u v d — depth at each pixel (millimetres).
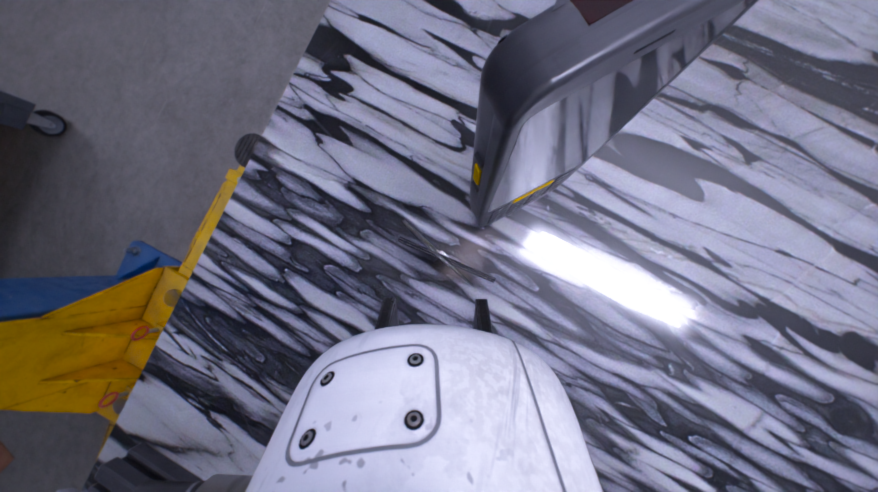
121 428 249
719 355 211
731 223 213
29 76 1297
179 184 1211
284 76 1189
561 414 64
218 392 243
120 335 915
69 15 1292
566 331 221
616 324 218
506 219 228
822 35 213
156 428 247
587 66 62
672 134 220
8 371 755
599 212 222
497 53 67
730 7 69
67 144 1266
